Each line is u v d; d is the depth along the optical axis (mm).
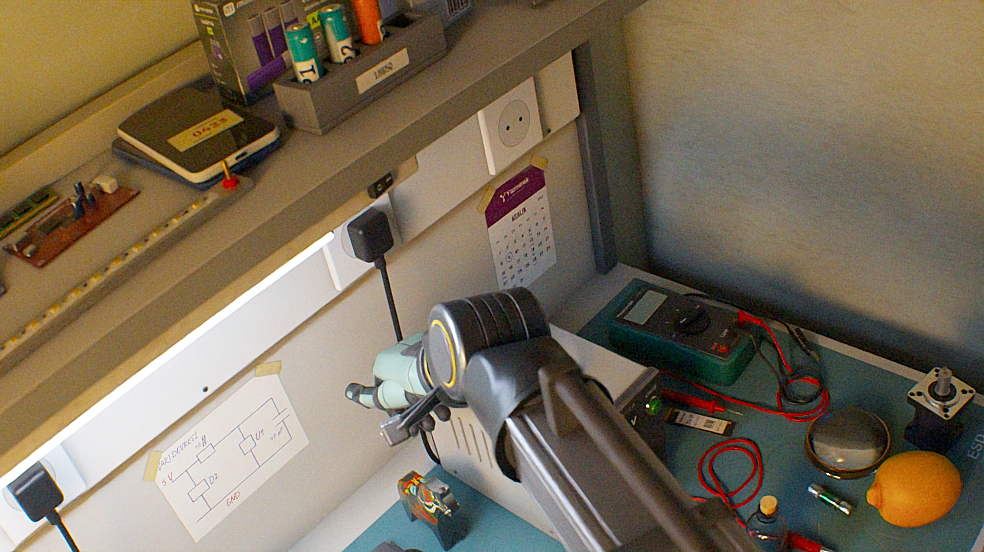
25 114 676
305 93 611
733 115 1191
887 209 1101
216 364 809
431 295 1046
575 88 1080
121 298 515
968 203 1012
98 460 738
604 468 522
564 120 1081
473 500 1004
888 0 948
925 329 1154
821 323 1279
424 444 1023
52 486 672
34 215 624
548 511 554
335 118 634
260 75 689
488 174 1010
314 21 707
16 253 579
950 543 835
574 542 521
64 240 579
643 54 1238
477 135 979
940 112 977
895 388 1015
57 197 633
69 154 664
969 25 893
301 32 604
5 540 681
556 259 1204
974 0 873
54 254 567
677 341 1088
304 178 586
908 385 1014
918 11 929
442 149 946
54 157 655
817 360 1066
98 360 489
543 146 1119
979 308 1075
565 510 511
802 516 905
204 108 668
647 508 494
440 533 933
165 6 743
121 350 499
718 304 1191
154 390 765
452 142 954
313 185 577
